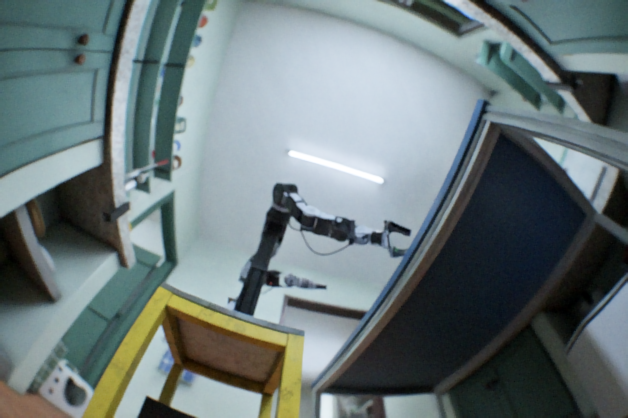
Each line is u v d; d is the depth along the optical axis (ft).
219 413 4.128
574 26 0.658
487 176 1.662
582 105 1.465
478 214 1.825
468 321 2.560
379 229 10.026
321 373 3.178
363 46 6.748
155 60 3.201
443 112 7.718
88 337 3.551
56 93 0.862
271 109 7.828
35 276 1.109
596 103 1.392
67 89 0.972
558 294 2.446
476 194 1.739
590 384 0.681
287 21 6.295
